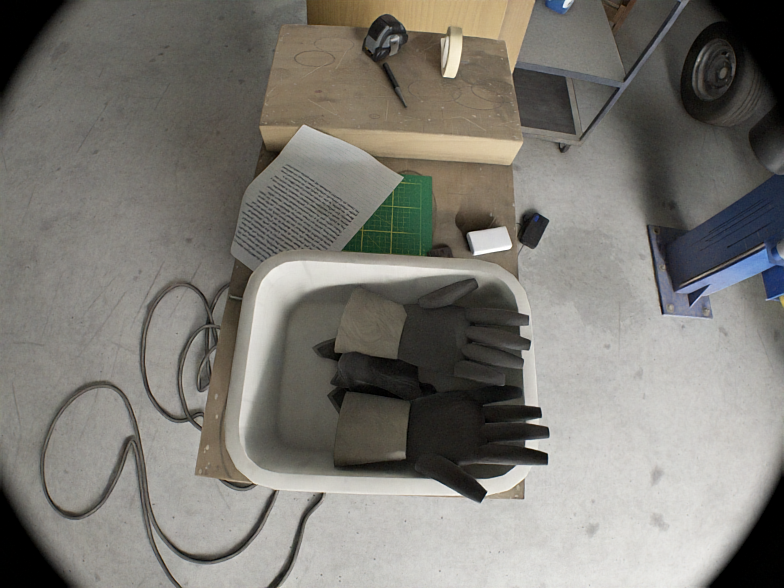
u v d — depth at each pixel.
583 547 1.415
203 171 1.847
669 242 1.885
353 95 0.651
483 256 0.643
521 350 0.453
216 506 1.382
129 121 1.923
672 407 1.624
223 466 0.512
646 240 1.900
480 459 0.389
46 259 1.643
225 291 1.658
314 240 0.627
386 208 0.656
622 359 1.683
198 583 1.284
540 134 1.872
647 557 1.408
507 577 1.367
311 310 0.587
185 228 1.742
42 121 1.901
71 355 1.515
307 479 0.392
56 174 1.793
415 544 1.390
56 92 1.974
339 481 0.394
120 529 1.318
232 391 0.415
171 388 1.510
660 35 1.259
